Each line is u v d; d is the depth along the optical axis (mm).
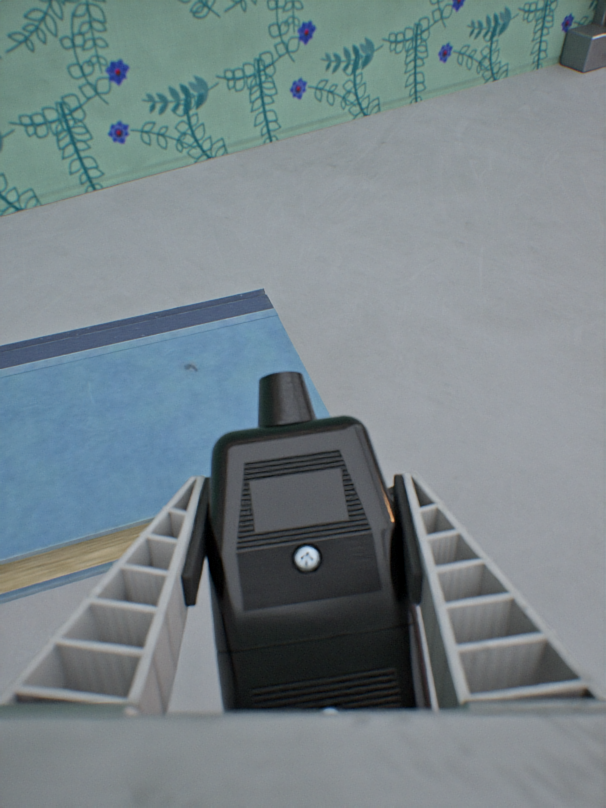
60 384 337
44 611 281
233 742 59
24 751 59
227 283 449
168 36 504
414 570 118
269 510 130
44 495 287
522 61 707
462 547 124
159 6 487
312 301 433
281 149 596
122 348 355
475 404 363
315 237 489
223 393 330
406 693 122
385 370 384
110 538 290
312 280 450
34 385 336
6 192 512
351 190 539
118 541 292
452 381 376
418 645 125
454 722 61
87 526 275
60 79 483
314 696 121
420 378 378
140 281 453
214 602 127
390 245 479
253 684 122
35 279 457
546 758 57
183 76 528
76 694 92
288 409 140
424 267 458
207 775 57
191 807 54
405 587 127
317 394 328
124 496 286
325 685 122
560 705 85
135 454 302
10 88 470
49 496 286
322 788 55
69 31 467
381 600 126
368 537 128
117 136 530
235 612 125
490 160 572
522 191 532
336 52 586
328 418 137
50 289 448
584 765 57
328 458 132
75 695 92
